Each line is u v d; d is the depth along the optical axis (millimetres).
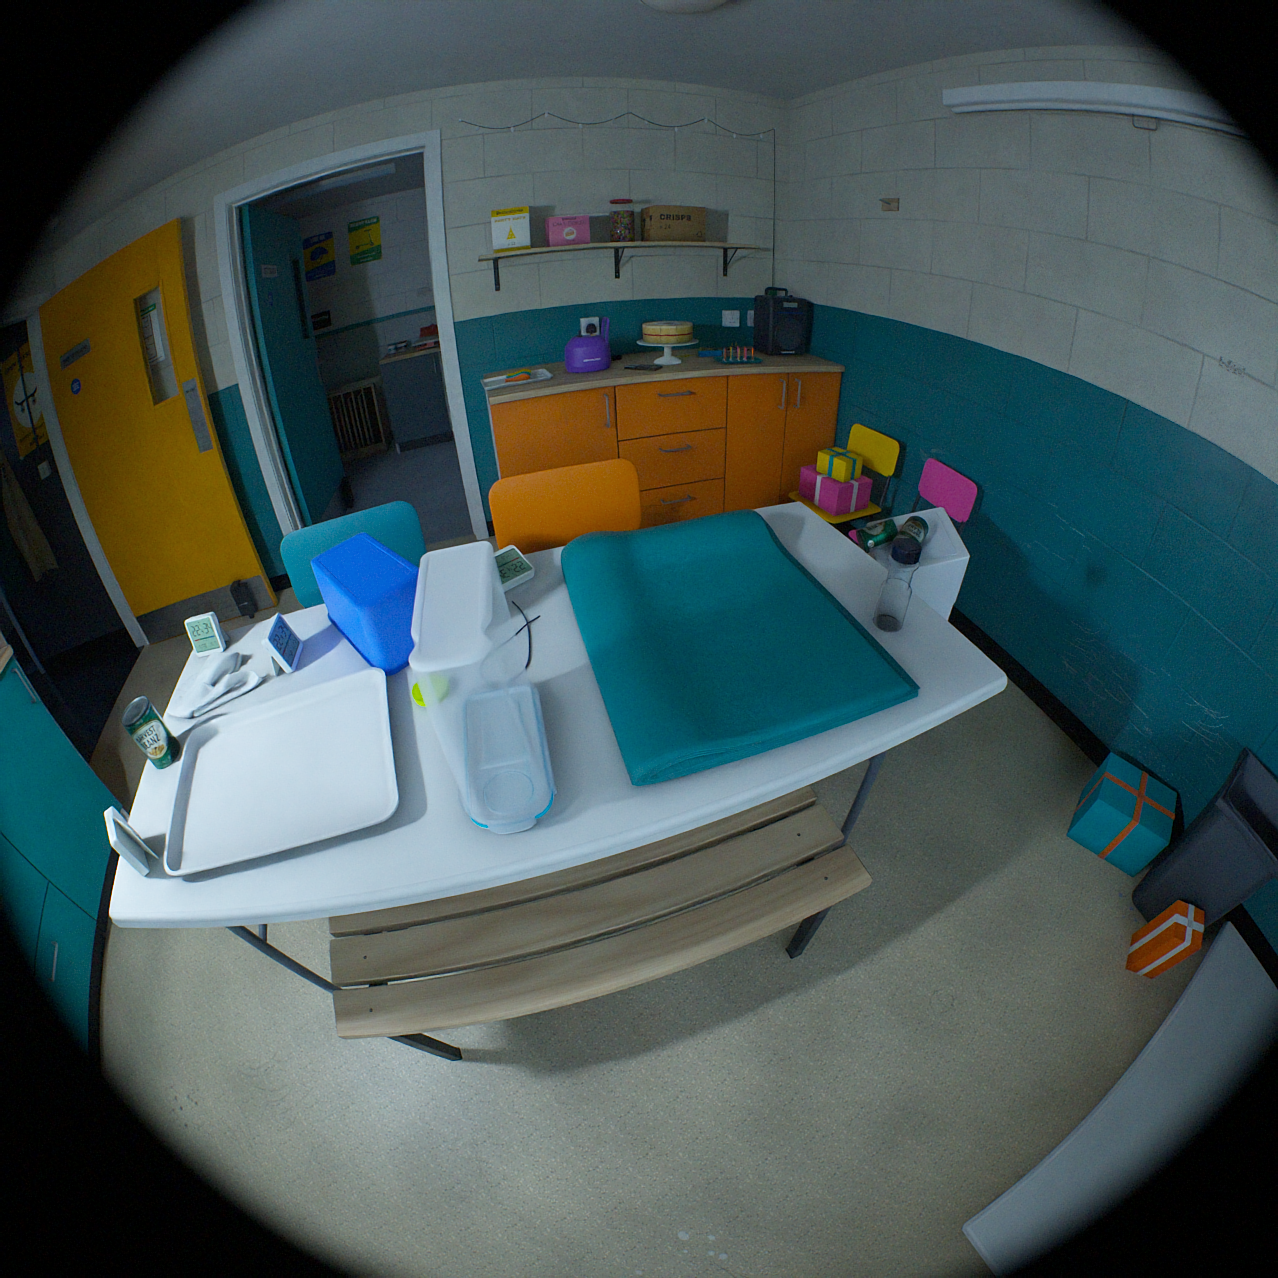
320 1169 475
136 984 655
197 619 773
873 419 2204
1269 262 438
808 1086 786
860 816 1367
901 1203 503
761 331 2357
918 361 1835
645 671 743
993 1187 468
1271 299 486
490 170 1666
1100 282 985
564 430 2000
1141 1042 627
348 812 568
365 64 896
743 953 1069
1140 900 941
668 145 1844
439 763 649
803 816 953
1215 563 899
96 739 1360
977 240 1337
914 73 1142
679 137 1831
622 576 947
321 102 1053
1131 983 779
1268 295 489
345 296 3447
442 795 607
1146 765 1191
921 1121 667
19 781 551
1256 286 513
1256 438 685
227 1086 555
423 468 3632
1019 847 1214
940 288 1587
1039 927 1003
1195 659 1000
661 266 2217
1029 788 1374
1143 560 1143
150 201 940
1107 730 1349
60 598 1581
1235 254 528
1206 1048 468
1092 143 745
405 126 1381
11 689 600
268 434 1945
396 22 695
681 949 747
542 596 959
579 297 2177
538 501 1250
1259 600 768
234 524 1891
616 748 679
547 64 1312
